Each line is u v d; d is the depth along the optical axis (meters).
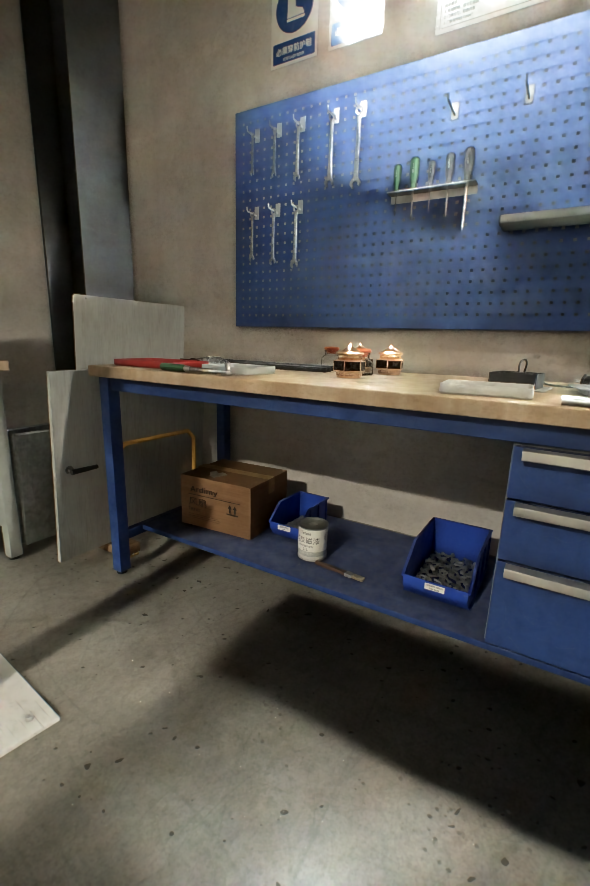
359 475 1.993
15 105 2.181
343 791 0.976
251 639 1.461
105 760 1.030
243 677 1.296
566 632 0.976
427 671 1.343
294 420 2.118
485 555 1.545
